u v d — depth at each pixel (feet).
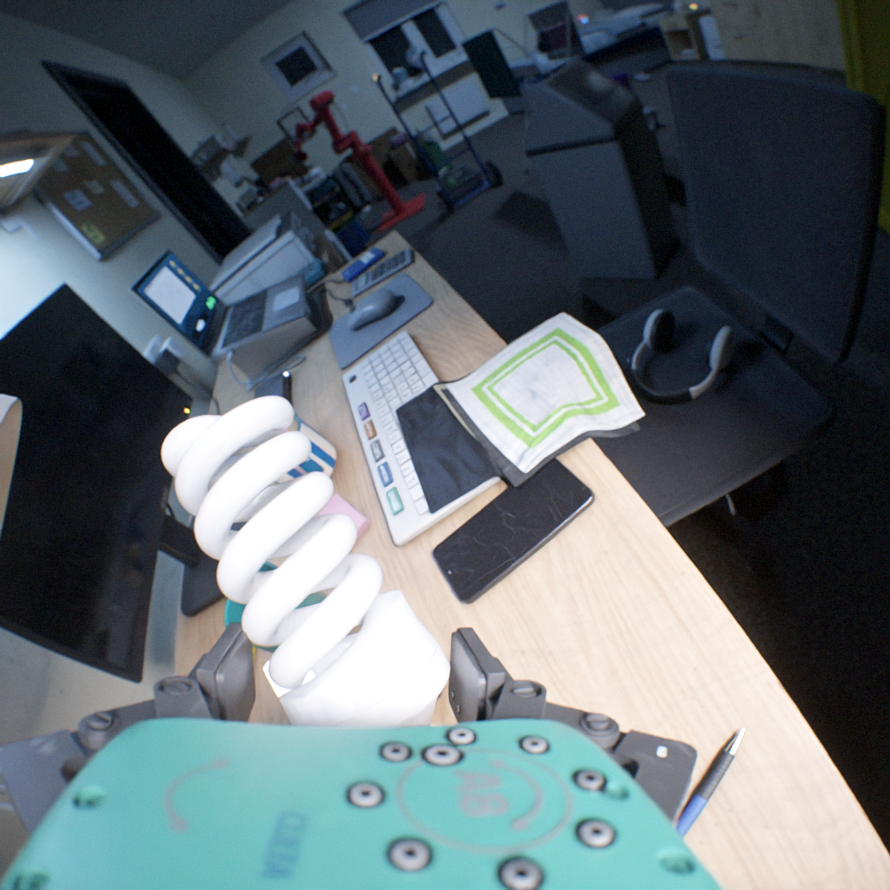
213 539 0.434
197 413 3.390
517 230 7.846
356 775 0.190
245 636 0.411
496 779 0.193
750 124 1.420
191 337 2.595
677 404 2.258
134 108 5.866
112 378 1.820
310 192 10.024
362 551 1.551
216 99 11.694
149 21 5.657
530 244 7.268
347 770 0.194
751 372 2.148
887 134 2.765
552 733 0.248
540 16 6.731
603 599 1.043
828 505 2.698
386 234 11.535
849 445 2.825
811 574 2.513
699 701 0.778
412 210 11.716
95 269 2.903
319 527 0.526
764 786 0.593
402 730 0.250
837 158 1.065
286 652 0.393
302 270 4.064
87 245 2.862
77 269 2.669
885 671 1.830
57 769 0.175
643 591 1.002
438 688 0.420
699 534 3.187
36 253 2.255
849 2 2.025
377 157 14.652
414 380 1.931
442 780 0.191
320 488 0.473
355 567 0.470
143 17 5.331
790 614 2.451
